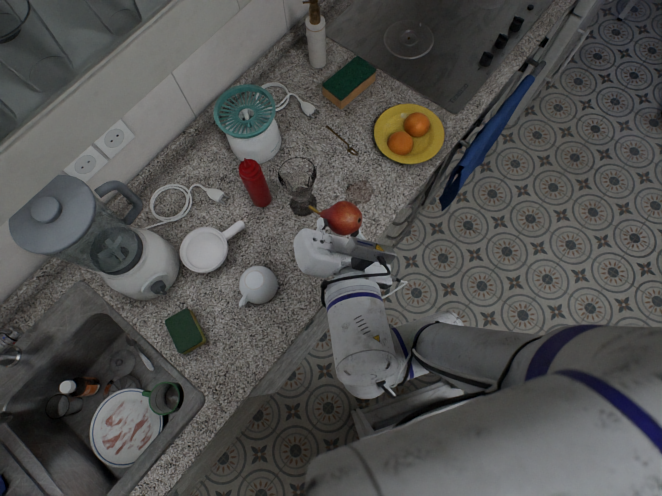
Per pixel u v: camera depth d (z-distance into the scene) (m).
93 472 1.006
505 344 0.389
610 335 0.254
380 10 1.279
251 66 1.174
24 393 0.987
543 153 2.113
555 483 0.151
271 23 1.136
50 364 1.000
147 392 1.036
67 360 1.043
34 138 0.453
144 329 0.997
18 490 0.899
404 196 1.082
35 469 0.905
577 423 0.167
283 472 1.694
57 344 0.991
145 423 1.084
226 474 1.699
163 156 1.093
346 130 1.153
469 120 1.148
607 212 1.999
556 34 1.609
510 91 1.608
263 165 1.127
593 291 1.881
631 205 2.006
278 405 1.777
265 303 1.006
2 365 0.972
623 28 2.346
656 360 0.187
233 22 1.021
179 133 1.113
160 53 0.516
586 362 0.211
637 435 0.158
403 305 1.893
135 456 1.050
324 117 1.169
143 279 0.922
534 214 2.010
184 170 1.132
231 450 1.727
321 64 1.212
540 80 1.802
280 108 1.173
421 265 1.950
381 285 0.757
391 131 1.141
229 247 1.055
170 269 0.986
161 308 1.011
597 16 2.381
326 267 0.702
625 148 2.105
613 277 1.897
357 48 1.235
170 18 0.497
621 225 1.975
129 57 0.485
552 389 0.190
